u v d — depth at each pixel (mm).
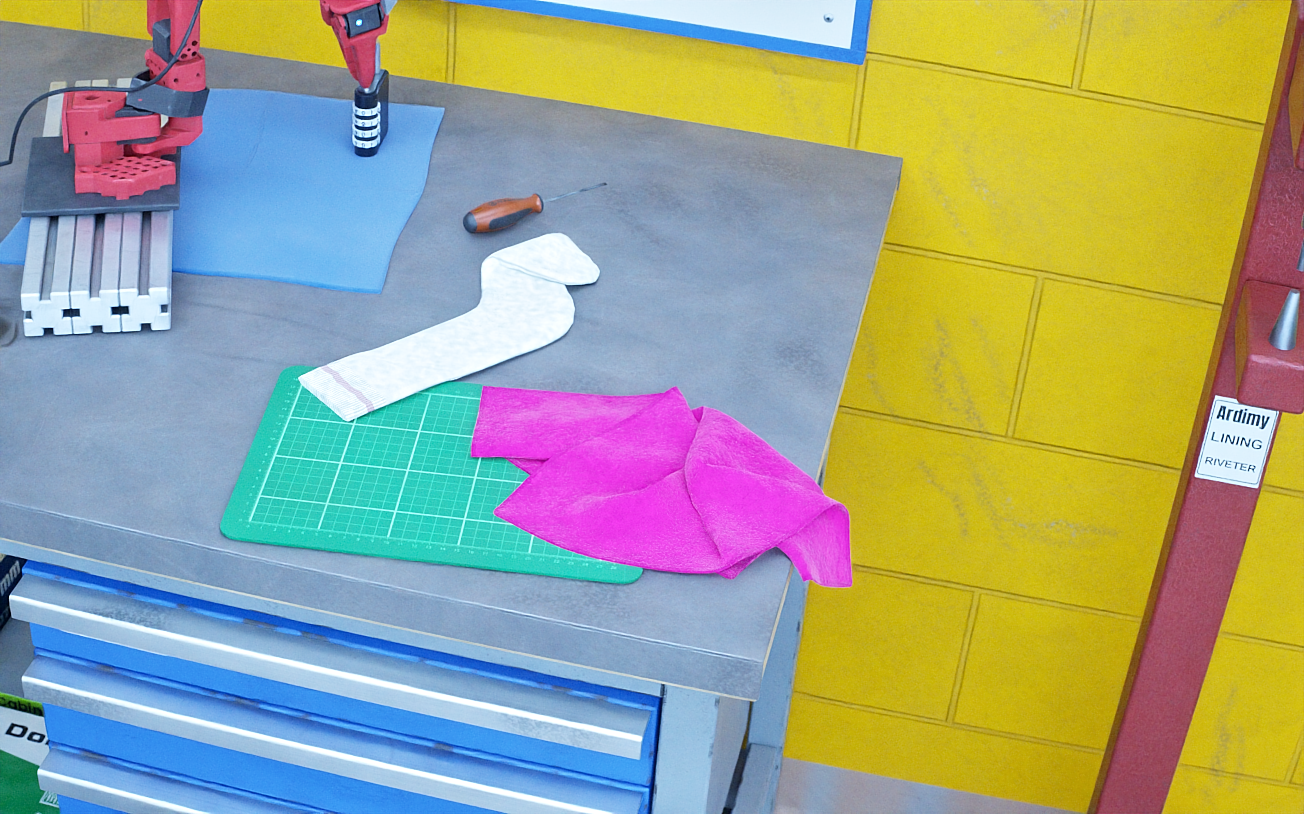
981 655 2337
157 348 1679
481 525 1516
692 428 1608
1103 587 2249
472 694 1511
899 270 2096
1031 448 2174
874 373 2168
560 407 1635
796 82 2010
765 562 1508
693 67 2026
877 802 2494
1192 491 1921
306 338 1704
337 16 1841
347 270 1790
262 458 1563
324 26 2090
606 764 1549
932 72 1971
